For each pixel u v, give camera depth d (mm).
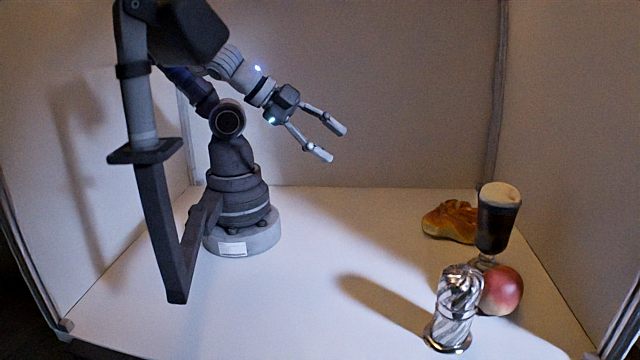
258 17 828
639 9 331
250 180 657
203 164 995
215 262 655
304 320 512
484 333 457
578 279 460
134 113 290
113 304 526
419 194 911
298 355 448
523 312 484
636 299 313
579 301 447
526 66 668
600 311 392
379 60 837
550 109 577
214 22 293
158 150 301
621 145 374
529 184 673
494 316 487
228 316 519
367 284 588
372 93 870
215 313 525
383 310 526
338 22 814
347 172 956
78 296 524
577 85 478
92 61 561
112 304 525
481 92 834
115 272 611
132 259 655
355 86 868
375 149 923
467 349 434
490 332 457
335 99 886
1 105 373
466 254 650
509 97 774
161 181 327
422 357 431
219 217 656
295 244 712
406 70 839
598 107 424
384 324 497
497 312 460
